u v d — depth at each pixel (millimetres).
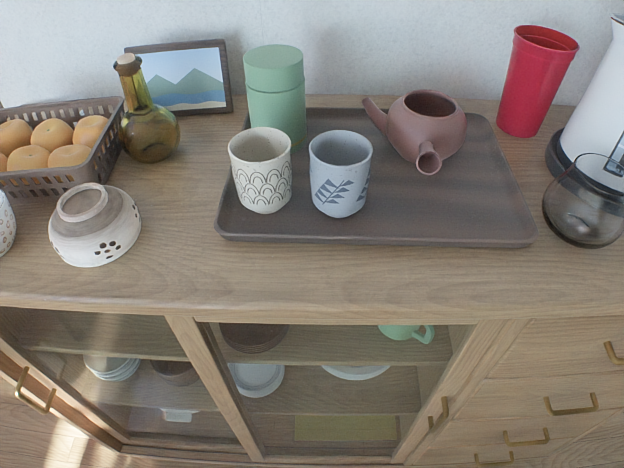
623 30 389
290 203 478
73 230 393
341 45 616
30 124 567
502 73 639
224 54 568
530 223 440
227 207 466
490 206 476
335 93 678
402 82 660
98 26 586
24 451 1056
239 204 477
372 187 498
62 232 394
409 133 483
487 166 529
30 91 666
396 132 496
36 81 652
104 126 525
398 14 577
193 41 555
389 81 659
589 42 587
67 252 396
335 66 642
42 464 1036
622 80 404
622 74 402
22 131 532
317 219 461
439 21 582
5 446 1059
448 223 457
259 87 470
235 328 635
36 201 486
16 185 461
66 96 677
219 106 612
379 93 676
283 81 464
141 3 563
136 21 583
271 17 584
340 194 420
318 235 424
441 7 566
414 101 547
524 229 446
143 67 565
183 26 592
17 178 449
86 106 558
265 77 458
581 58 608
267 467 1067
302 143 548
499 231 449
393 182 504
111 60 630
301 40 611
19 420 1118
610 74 419
